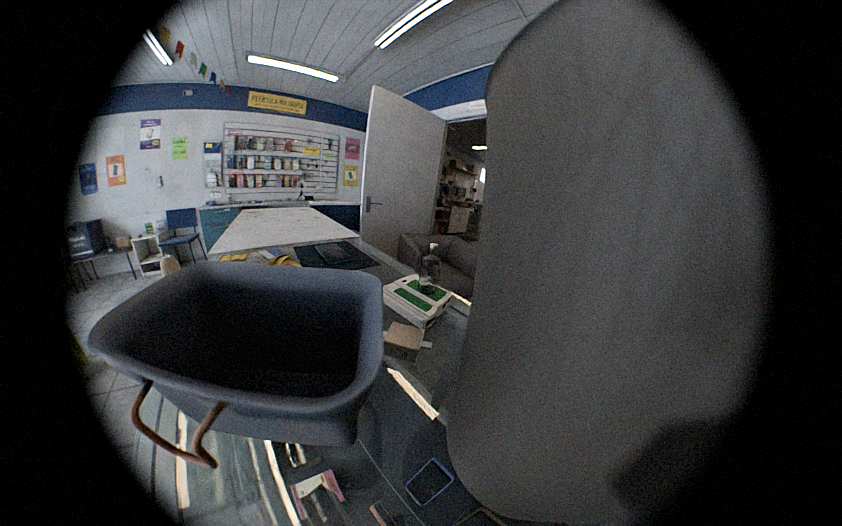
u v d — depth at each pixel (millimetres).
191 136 1372
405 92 2185
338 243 650
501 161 75
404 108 1484
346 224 1741
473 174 5696
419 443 427
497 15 733
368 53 1342
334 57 1366
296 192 2773
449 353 433
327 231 797
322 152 2786
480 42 1059
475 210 6562
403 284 384
